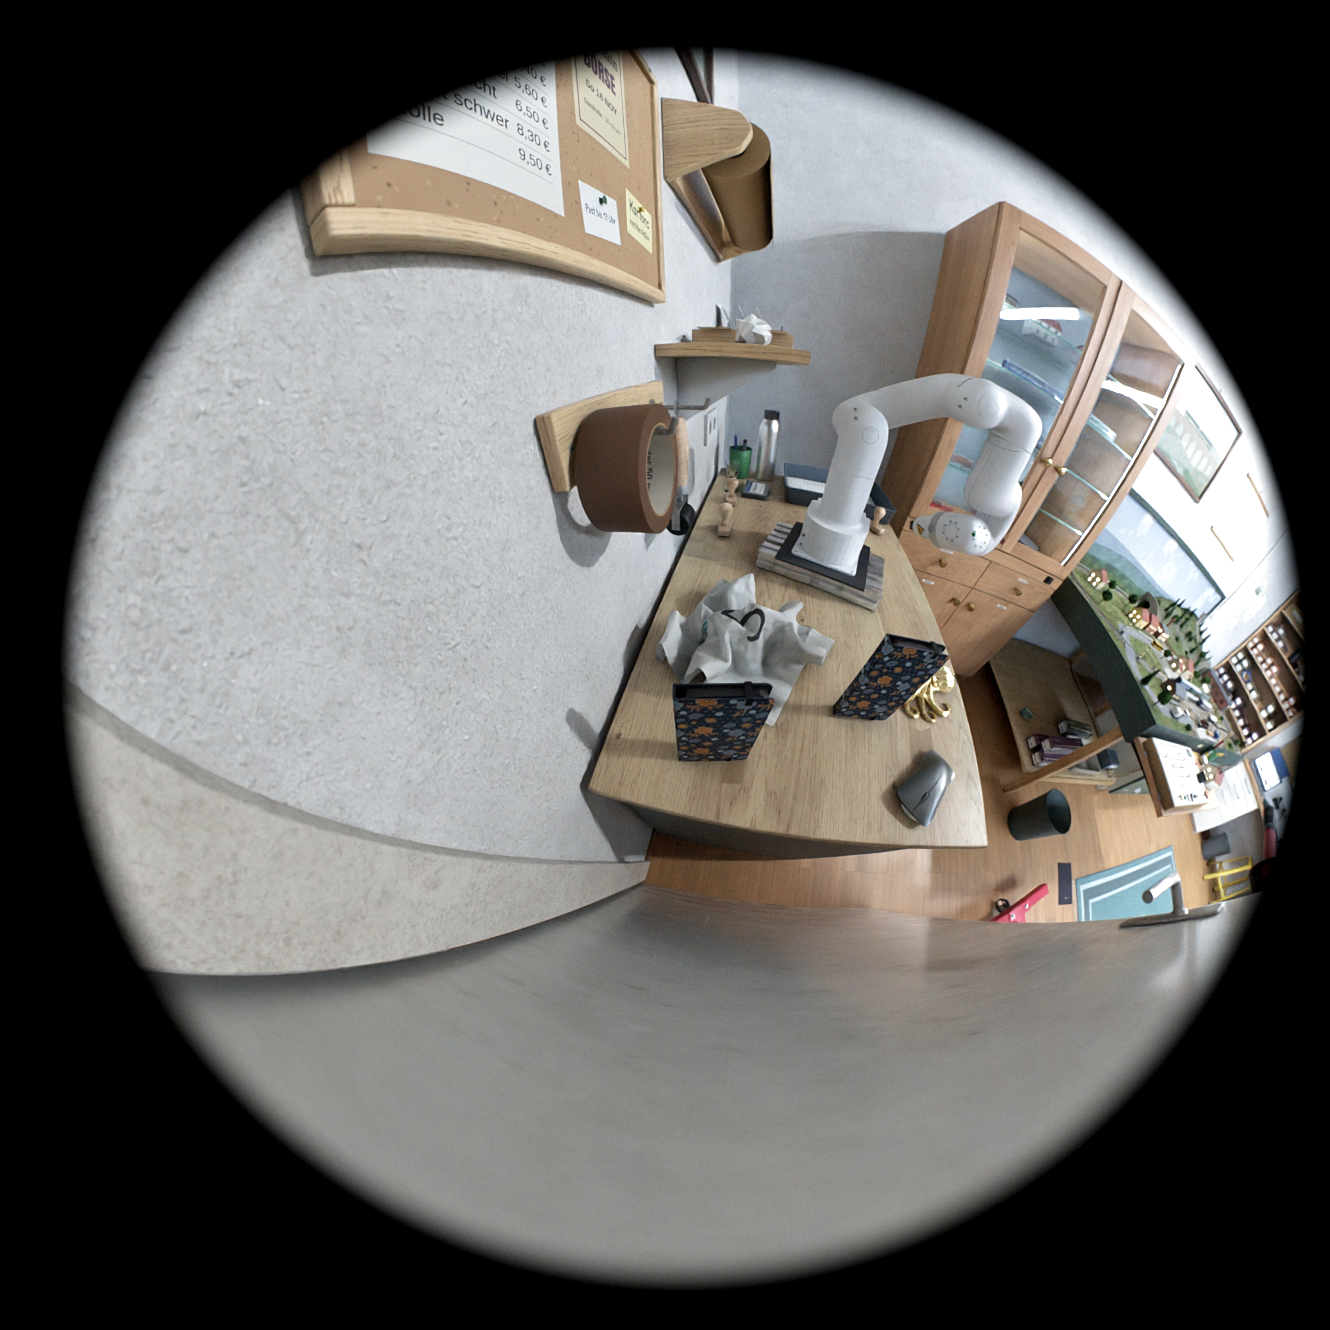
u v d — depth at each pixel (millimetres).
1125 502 472
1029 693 1127
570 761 322
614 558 340
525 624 210
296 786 61
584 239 89
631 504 199
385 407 67
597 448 176
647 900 606
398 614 108
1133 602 606
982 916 705
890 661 283
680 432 299
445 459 107
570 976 165
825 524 470
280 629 55
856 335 636
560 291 113
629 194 81
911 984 173
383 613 100
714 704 240
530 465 168
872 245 339
